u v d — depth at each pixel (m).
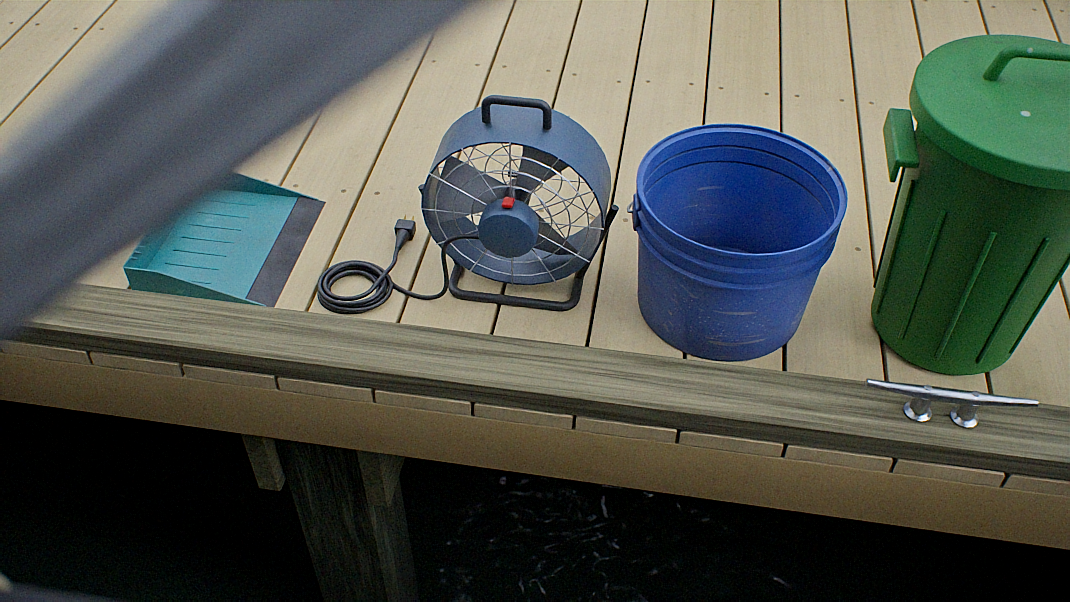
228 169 0.191
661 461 1.326
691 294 1.279
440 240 1.401
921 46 1.944
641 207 1.299
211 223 1.553
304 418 1.392
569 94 1.812
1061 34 1.964
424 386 1.296
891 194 1.613
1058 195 1.084
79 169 0.198
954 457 1.222
